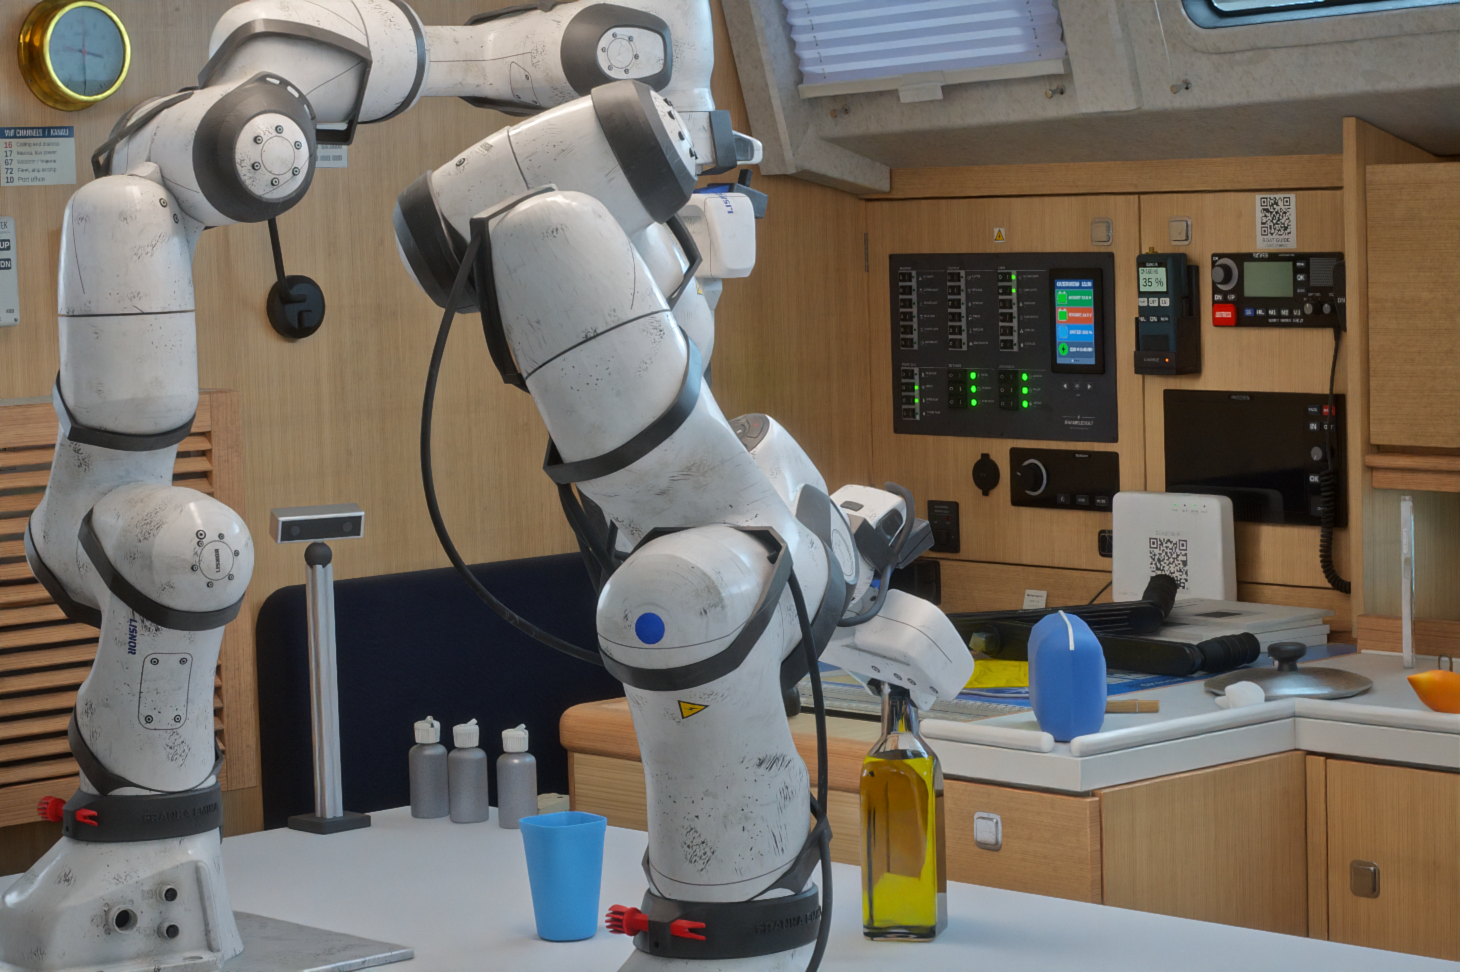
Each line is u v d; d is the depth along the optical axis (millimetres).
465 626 4213
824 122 4542
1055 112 4214
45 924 2887
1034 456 4506
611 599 2360
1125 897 3275
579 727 3760
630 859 3404
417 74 3058
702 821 2418
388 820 3657
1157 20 4038
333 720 3610
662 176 2516
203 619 2884
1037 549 4525
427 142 4238
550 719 4283
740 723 2393
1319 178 4146
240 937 3054
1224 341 4275
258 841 3559
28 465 3806
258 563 4103
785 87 4524
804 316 4652
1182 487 4324
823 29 4448
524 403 4351
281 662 4068
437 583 4199
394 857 3451
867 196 4692
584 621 4330
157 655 2907
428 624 4178
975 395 4578
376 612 4132
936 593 4654
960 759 3350
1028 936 3003
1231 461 4265
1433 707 3329
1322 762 3421
